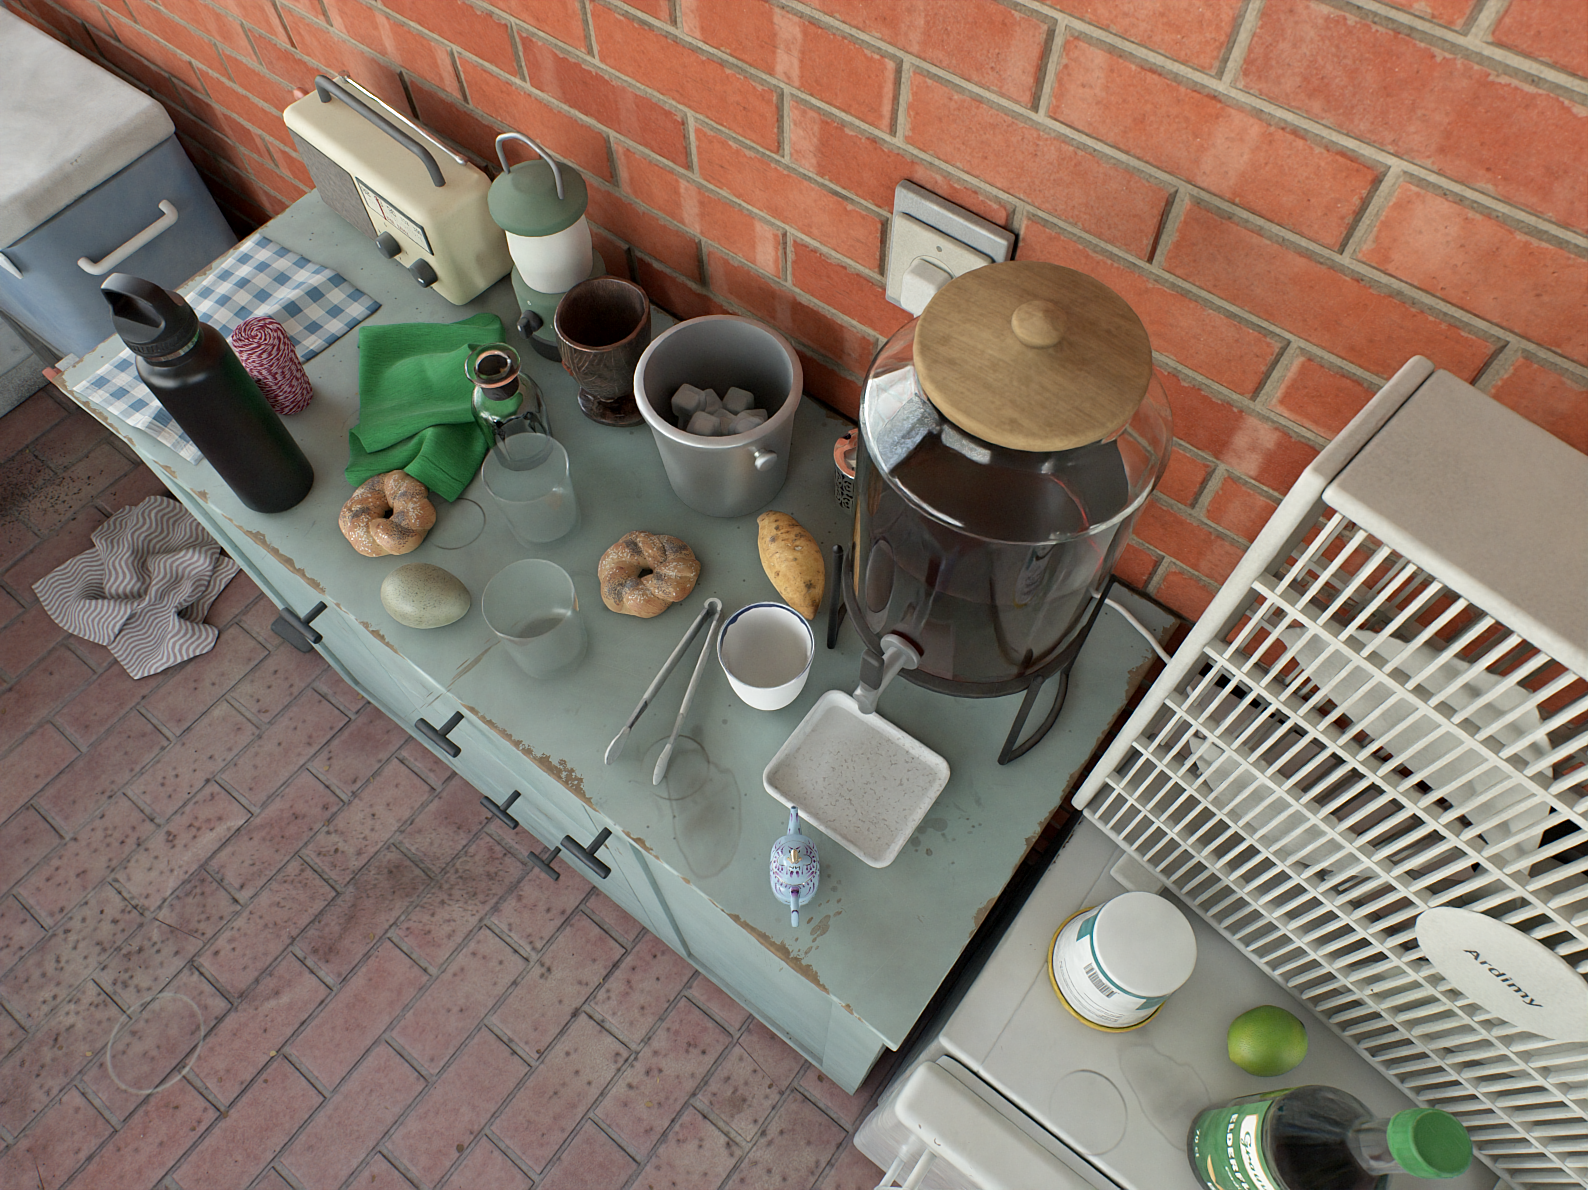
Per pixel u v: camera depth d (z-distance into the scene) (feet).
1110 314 2.025
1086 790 2.885
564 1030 5.375
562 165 3.324
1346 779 2.536
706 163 3.131
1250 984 2.833
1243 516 2.803
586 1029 5.369
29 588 6.573
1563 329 1.941
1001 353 1.971
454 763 5.408
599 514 3.457
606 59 3.070
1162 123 2.140
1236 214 2.195
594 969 5.503
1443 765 1.990
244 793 5.953
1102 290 2.057
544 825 4.775
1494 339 2.041
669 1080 5.257
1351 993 2.560
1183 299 2.417
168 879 5.732
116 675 6.298
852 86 2.574
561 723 3.119
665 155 3.227
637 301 3.357
